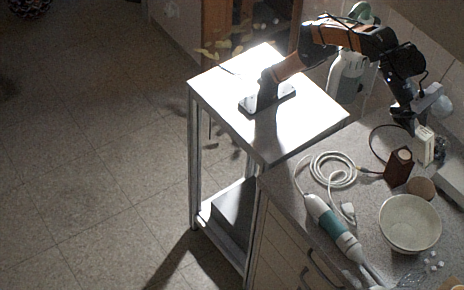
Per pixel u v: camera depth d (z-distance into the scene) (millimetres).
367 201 1634
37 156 2899
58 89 3207
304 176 1694
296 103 1883
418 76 1794
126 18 3612
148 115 3076
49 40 3485
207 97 1900
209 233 2454
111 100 3148
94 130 3010
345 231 1511
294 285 1894
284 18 3434
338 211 1597
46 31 3543
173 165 2863
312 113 1855
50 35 3516
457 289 1382
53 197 2738
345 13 1981
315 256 1673
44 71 3304
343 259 1514
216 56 2693
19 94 3186
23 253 2537
